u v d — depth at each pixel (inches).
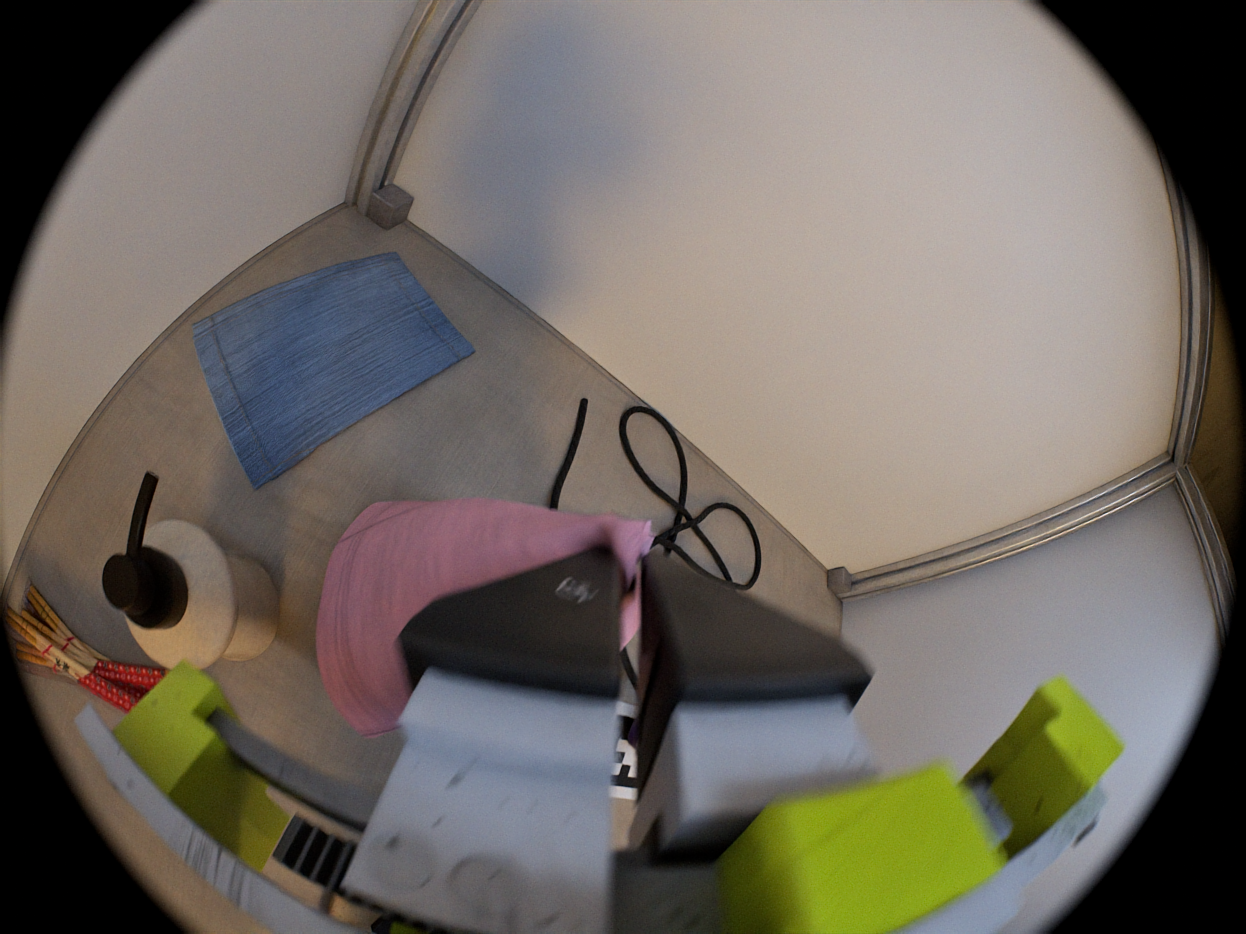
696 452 21.09
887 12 3.73
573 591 2.43
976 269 9.02
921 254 9.78
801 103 7.60
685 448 20.62
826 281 12.21
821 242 11.15
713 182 10.80
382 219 13.11
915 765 14.65
